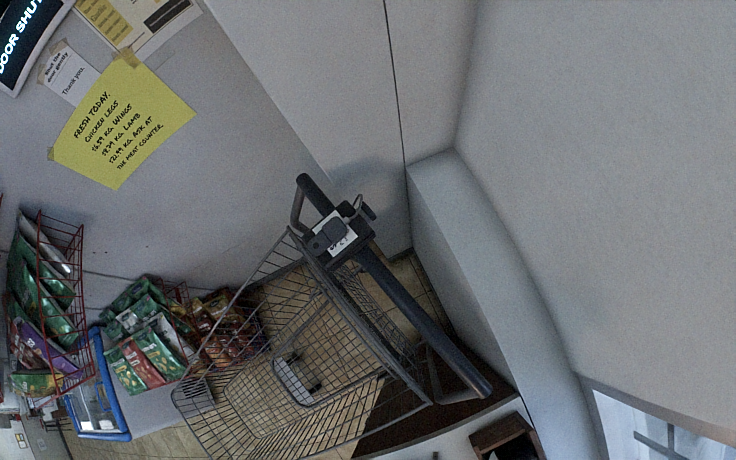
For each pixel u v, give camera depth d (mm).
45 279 211
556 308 397
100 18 101
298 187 503
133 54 194
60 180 234
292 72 223
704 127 69
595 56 130
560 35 148
